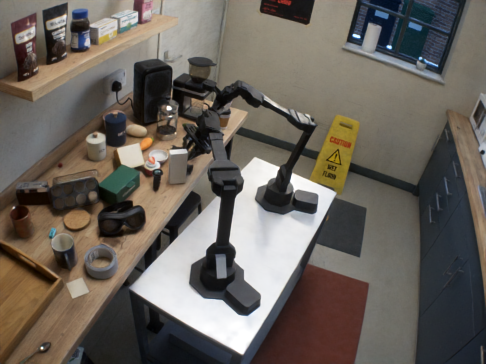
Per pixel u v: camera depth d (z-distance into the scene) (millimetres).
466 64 2513
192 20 2416
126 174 1445
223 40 3126
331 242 2674
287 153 3495
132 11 1559
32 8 1094
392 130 3068
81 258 1182
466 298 1544
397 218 2999
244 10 2916
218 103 1496
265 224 1672
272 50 3043
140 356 1793
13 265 1081
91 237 1261
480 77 2519
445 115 2813
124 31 1535
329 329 2095
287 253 1556
